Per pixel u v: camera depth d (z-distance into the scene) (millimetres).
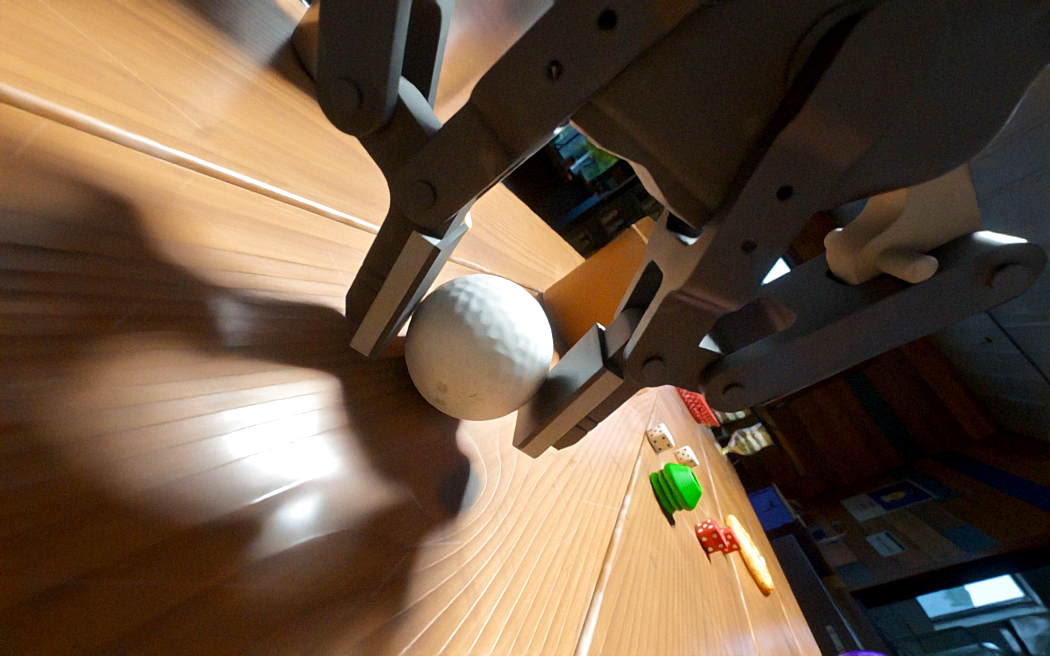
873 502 3825
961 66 51
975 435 3931
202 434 57
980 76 51
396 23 55
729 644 218
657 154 60
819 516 4056
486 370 85
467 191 65
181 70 94
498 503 108
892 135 56
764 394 78
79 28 76
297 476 65
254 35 134
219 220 80
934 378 4075
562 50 50
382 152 68
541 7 149
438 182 65
